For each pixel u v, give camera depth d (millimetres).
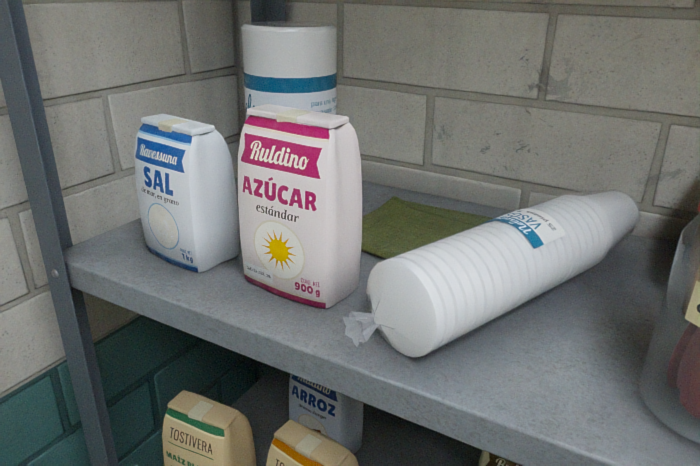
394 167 827
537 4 659
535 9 662
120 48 705
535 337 476
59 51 636
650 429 380
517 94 704
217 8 835
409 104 780
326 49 659
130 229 662
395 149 816
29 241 654
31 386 699
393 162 828
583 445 365
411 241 636
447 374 429
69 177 682
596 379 427
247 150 492
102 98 701
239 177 508
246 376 1123
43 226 573
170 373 922
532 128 710
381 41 767
